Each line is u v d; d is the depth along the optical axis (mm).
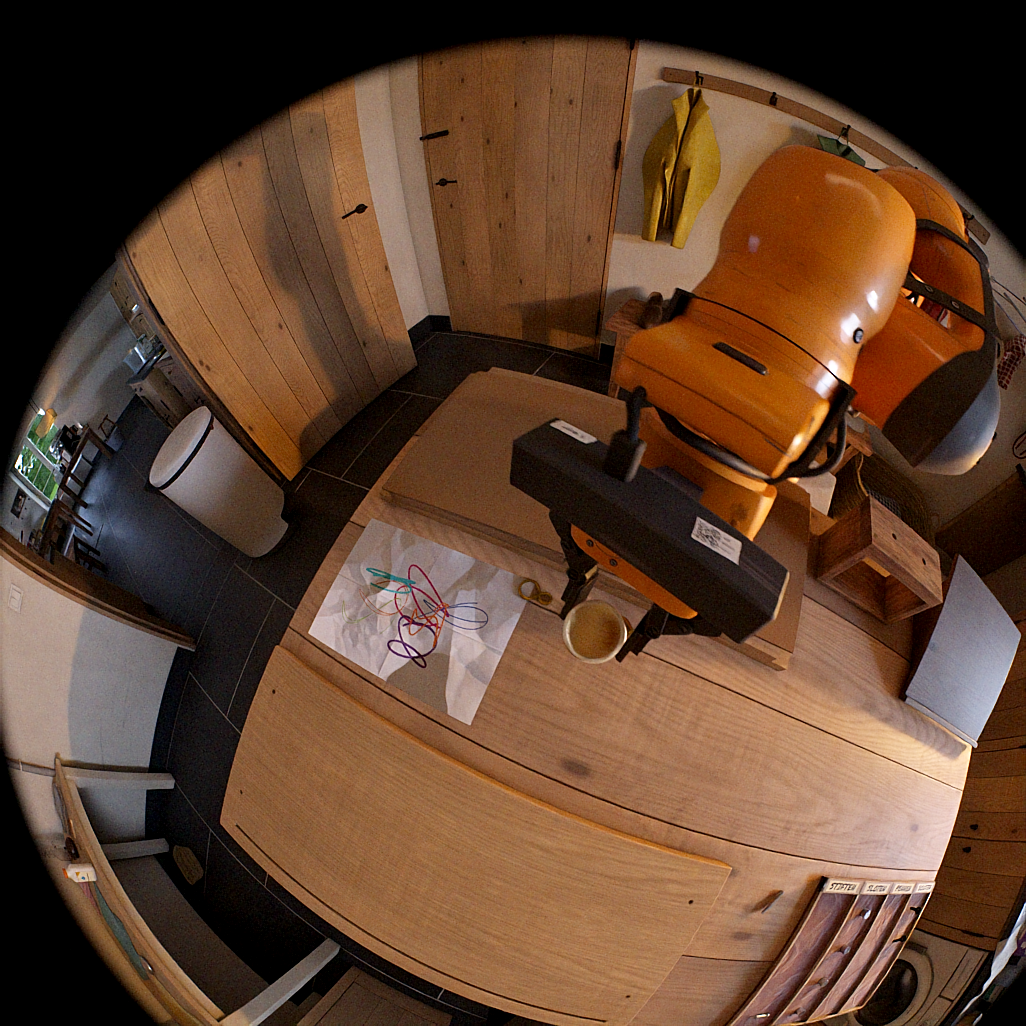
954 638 322
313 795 294
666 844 319
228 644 1118
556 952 260
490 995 235
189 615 1138
